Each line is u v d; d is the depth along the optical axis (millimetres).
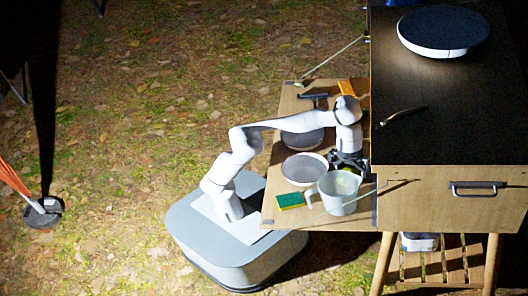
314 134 2062
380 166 1448
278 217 1841
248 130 1727
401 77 1660
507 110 1507
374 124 1545
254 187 2442
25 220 2828
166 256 2605
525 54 2249
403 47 1755
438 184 1492
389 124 1537
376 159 1459
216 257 2225
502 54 1666
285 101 2219
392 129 1523
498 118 1492
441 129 1496
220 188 2051
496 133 1458
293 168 1961
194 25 3883
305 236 2426
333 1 3840
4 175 2533
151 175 2972
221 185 2022
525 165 1375
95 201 2904
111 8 4220
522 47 2219
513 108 1509
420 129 1507
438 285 2098
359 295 2324
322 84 2256
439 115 1532
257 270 2281
